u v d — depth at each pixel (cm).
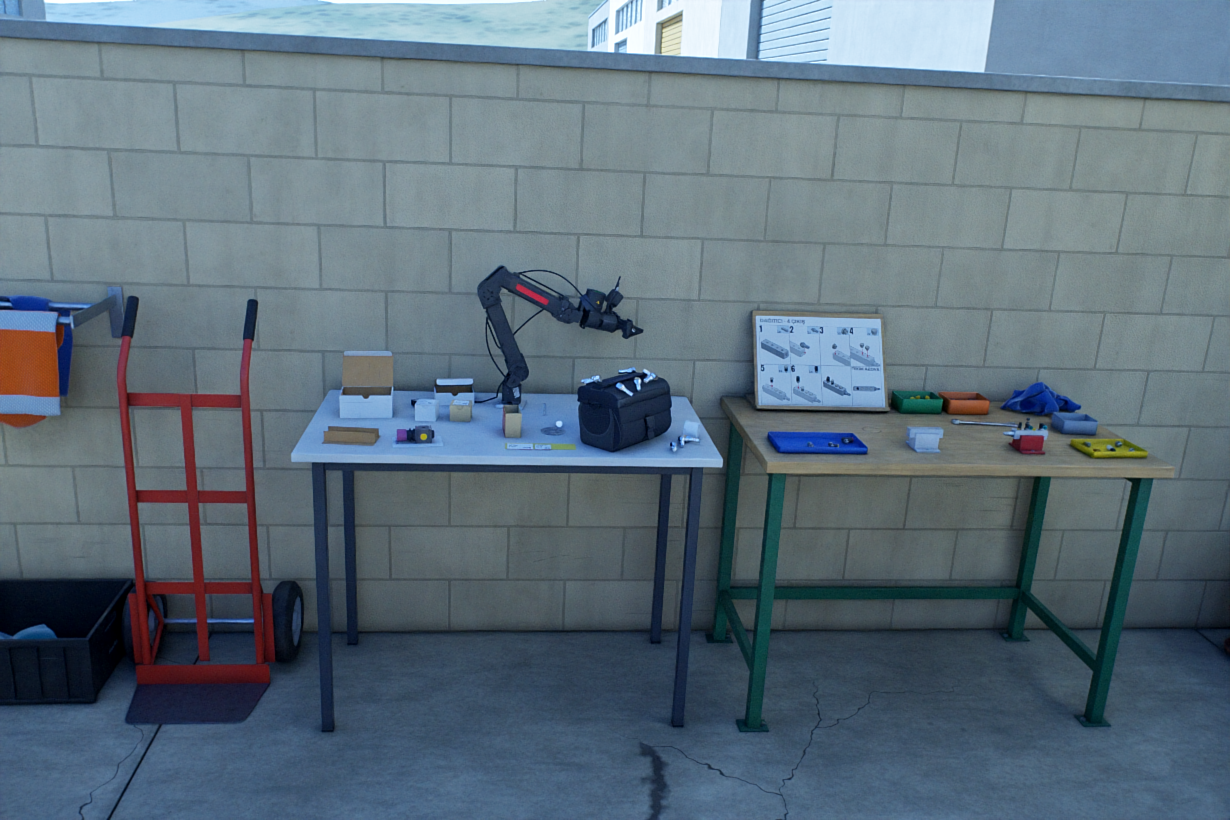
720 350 340.1
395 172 313.9
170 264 315.5
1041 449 302.5
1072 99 326.9
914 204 332.0
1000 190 333.3
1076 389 356.4
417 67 305.7
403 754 292.8
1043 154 331.2
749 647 320.3
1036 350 350.8
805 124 321.3
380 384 311.2
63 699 307.0
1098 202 337.6
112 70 298.1
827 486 358.2
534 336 332.8
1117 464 295.1
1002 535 370.4
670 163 320.9
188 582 314.2
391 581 353.1
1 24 290.1
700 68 311.5
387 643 350.9
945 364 349.1
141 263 314.6
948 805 282.7
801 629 373.8
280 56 301.3
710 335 338.3
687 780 287.7
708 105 316.8
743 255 331.6
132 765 282.4
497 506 348.7
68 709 305.8
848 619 374.5
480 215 320.0
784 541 362.8
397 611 356.6
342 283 322.1
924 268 338.6
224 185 310.3
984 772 297.7
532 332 332.4
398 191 315.6
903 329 344.0
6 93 297.2
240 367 326.7
